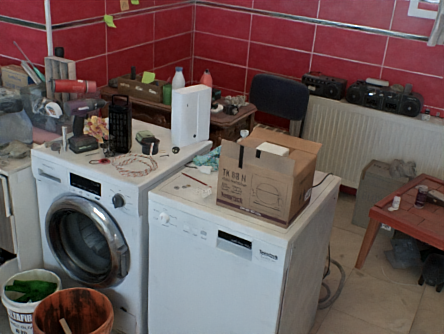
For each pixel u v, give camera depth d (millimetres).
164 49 3878
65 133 2321
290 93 3606
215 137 2961
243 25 3940
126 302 2401
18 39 3016
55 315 2381
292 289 2065
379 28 3466
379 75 3572
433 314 2811
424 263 3024
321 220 2182
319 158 3858
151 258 2204
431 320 2767
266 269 1919
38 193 2443
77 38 3077
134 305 2380
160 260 2181
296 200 1895
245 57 4023
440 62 3354
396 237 3481
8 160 2381
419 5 3299
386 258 3253
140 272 2292
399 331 2675
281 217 1879
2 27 3047
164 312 2282
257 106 3767
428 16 3273
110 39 3331
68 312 2419
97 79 3324
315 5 3621
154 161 2303
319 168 3887
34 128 2683
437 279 2967
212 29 4080
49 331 2374
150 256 2202
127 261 2317
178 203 2014
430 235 2734
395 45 3453
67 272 2462
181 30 4007
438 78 3393
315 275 2369
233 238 1937
